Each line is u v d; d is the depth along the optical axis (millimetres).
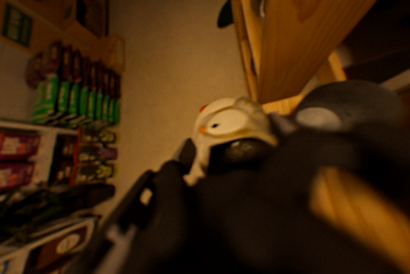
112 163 1777
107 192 1550
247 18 508
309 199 53
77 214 1782
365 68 876
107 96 1777
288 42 293
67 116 1423
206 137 100
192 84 1440
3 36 1561
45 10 1916
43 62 1409
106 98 1737
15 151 1214
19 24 1683
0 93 1456
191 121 1362
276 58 336
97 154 1559
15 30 1644
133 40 2066
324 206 303
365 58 672
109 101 1808
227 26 1371
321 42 307
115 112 1844
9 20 1629
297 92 545
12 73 1548
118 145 1793
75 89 1457
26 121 1550
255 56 468
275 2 216
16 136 1232
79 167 1403
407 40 632
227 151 192
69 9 1996
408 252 257
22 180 1209
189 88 1448
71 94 1430
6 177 1153
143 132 1635
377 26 679
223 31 1385
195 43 1522
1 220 1002
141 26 2034
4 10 1622
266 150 129
